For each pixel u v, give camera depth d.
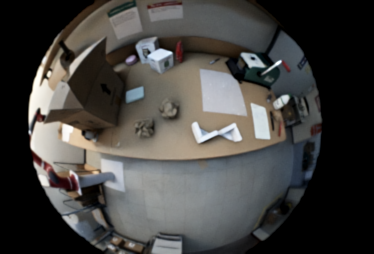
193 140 0.370
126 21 0.253
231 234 0.534
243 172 1.024
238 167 1.061
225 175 1.049
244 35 0.304
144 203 0.973
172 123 0.397
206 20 0.289
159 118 0.407
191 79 0.465
